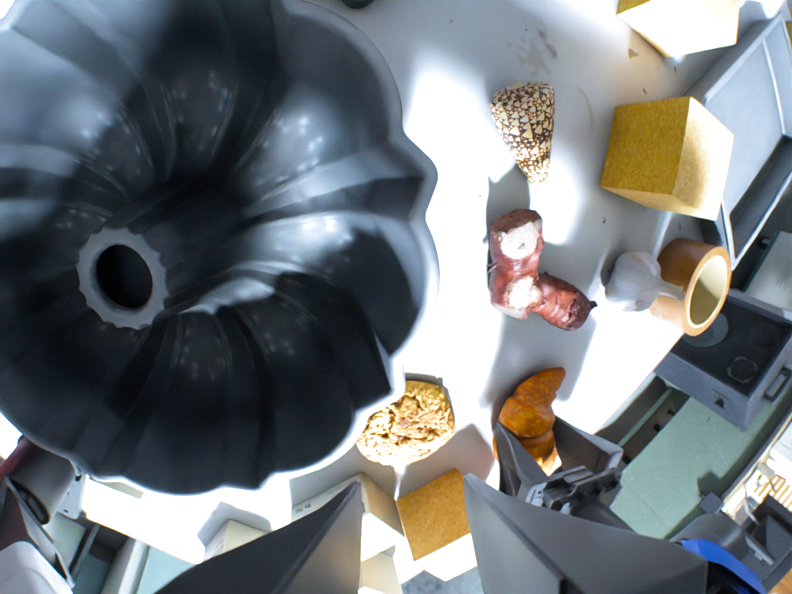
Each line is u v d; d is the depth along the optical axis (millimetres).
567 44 206
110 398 162
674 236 301
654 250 298
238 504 274
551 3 192
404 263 158
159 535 266
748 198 319
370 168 164
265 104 167
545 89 177
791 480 873
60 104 114
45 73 91
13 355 114
